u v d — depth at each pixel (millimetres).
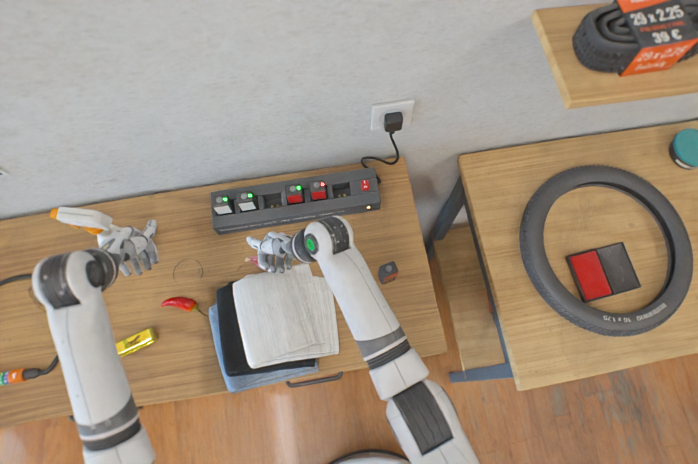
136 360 933
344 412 1743
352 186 1005
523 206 1092
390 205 1039
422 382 698
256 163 1031
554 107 1020
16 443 1704
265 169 1064
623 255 1050
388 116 905
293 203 994
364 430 1723
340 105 877
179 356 936
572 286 1031
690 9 639
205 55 695
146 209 1037
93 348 572
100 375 574
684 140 1106
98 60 660
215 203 946
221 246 1009
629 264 1043
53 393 910
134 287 981
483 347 1543
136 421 609
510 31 759
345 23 684
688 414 1733
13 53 620
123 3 577
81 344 564
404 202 1042
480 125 1042
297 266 990
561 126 1112
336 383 1775
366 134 993
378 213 1033
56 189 981
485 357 1533
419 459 667
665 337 994
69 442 1702
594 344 991
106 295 975
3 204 998
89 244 1011
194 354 937
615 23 630
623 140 1148
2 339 944
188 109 811
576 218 1082
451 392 1765
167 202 1042
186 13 613
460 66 827
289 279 961
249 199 949
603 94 664
